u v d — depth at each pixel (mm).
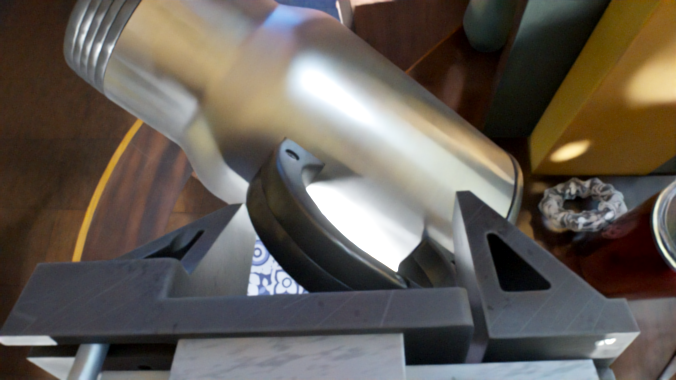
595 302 97
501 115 486
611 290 429
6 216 1723
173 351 84
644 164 478
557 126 433
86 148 1776
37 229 1682
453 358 82
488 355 101
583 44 361
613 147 442
